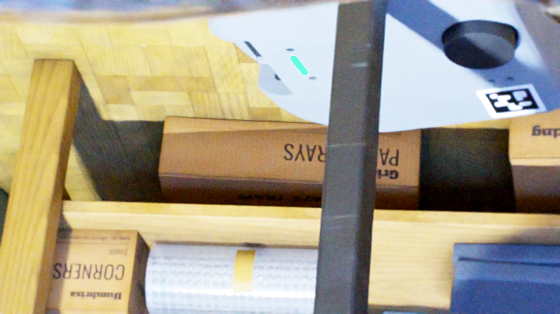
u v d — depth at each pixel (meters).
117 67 2.045
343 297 1.357
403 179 2.087
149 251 2.082
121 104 2.133
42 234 1.925
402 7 1.570
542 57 1.658
